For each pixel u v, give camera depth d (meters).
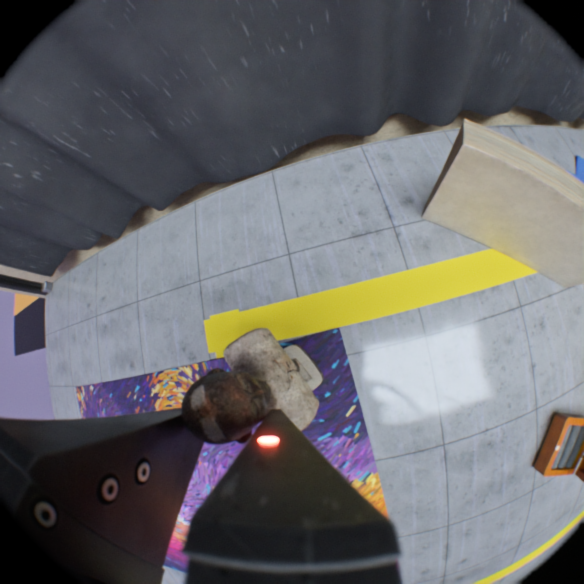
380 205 0.213
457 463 0.158
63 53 0.063
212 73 0.126
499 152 0.094
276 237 0.232
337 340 0.200
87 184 0.209
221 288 0.237
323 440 0.188
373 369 0.192
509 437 0.149
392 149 0.219
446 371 0.177
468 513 0.142
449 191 0.145
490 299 0.176
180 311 0.244
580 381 0.134
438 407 0.173
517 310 0.168
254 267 0.232
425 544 0.144
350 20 0.106
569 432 0.116
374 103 0.185
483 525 0.133
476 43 0.104
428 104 0.190
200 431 0.070
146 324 0.254
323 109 0.201
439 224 0.195
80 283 0.305
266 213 0.239
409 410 0.178
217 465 0.205
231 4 0.085
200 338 0.233
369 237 0.211
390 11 0.100
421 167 0.209
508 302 0.171
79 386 0.272
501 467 0.145
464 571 0.117
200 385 0.078
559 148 0.169
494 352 0.168
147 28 0.077
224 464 0.203
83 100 0.112
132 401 0.241
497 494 0.138
